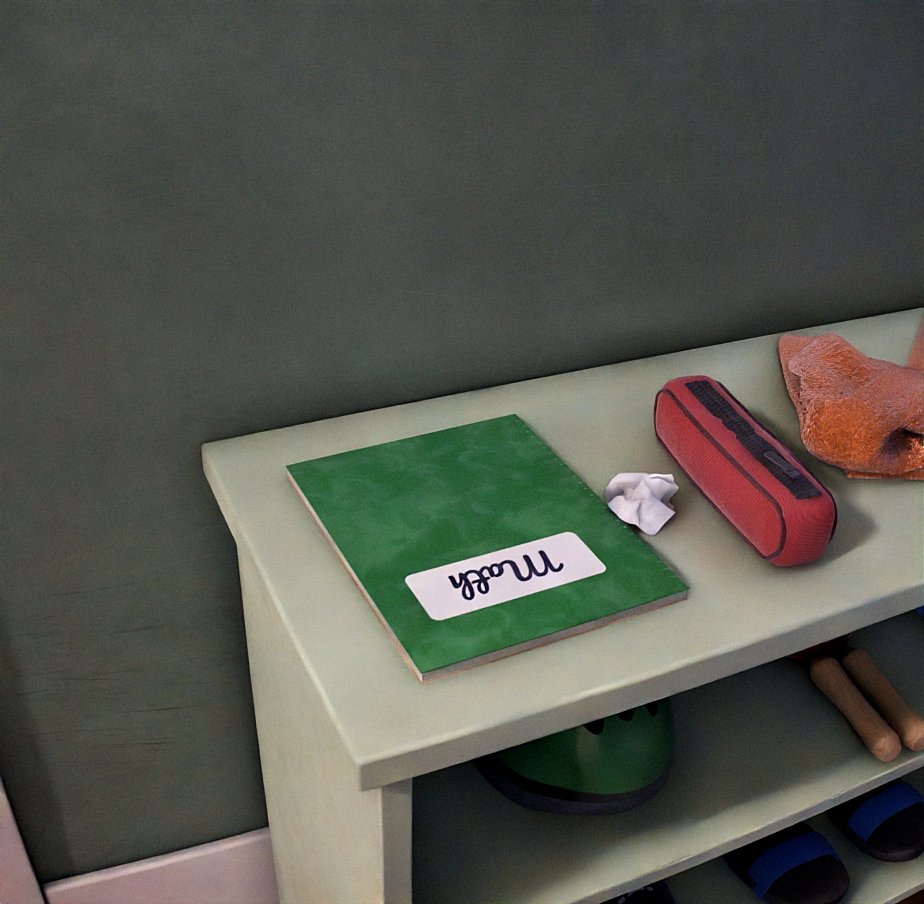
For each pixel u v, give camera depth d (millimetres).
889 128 1046
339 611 746
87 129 748
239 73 774
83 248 790
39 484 867
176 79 757
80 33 711
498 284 954
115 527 916
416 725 664
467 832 906
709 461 841
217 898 1179
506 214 923
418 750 653
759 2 916
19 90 713
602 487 876
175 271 829
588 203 950
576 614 739
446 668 698
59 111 733
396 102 835
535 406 973
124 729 1026
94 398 852
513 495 847
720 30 915
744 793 947
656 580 770
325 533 812
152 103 758
